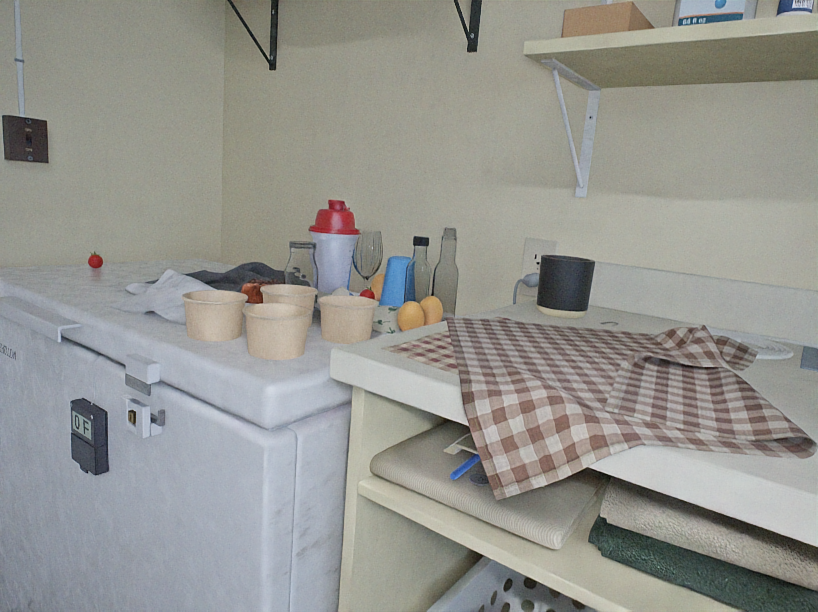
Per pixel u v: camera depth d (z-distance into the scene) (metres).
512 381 0.533
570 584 0.506
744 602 0.478
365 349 0.617
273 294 0.852
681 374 0.608
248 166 1.574
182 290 0.954
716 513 0.526
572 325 0.835
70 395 0.932
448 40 1.162
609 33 0.740
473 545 0.564
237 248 1.640
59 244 1.328
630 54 0.765
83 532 0.959
